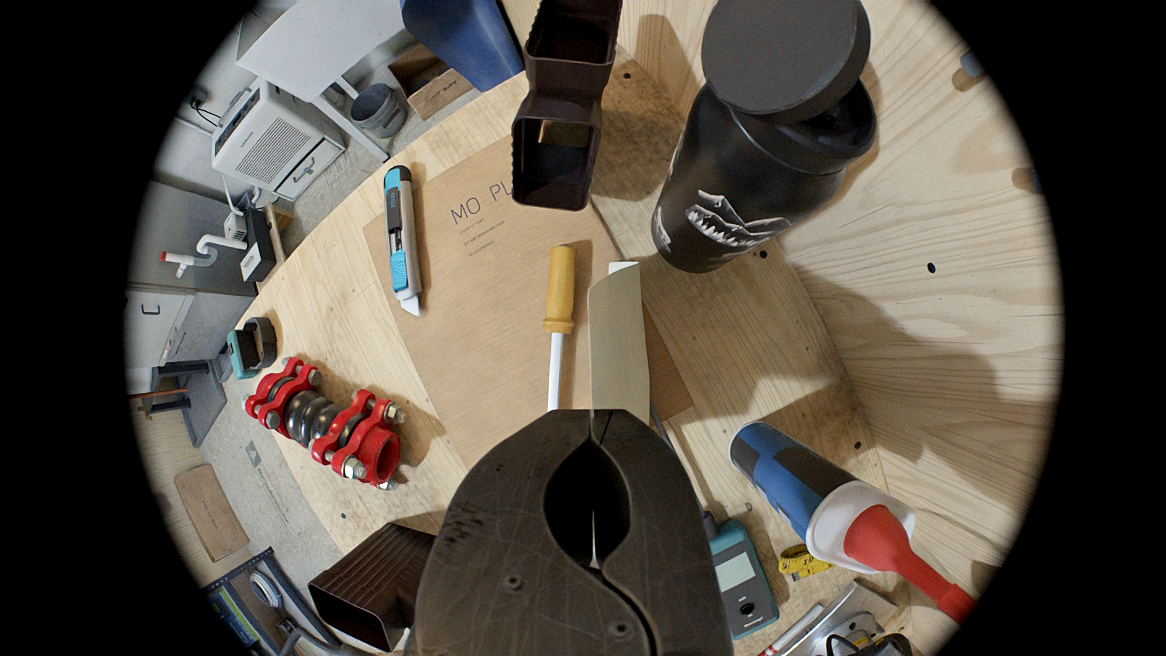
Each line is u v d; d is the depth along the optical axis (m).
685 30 0.227
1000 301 0.107
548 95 0.214
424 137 0.340
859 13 0.050
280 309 0.348
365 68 1.204
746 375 0.328
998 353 0.118
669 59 0.280
